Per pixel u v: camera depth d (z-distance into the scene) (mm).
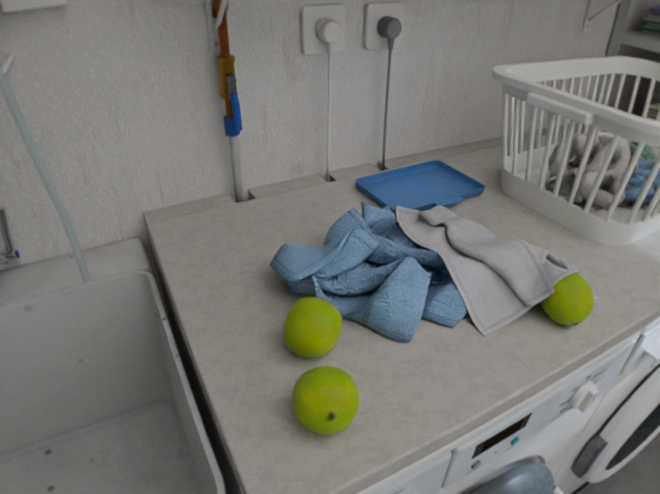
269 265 682
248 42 746
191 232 754
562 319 558
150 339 805
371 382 505
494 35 983
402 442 442
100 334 753
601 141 832
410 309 539
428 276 570
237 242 731
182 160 798
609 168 794
